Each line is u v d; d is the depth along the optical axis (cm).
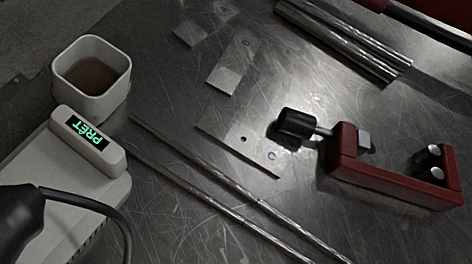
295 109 51.0
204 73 54.9
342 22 56.5
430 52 55.3
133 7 62.6
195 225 43.5
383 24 58.8
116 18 61.4
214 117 50.3
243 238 42.3
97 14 184.7
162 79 54.7
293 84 53.2
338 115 50.1
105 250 42.5
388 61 53.5
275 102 51.8
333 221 42.5
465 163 45.3
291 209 43.7
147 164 47.2
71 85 46.4
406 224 41.7
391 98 51.1
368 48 54.8
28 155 43.4
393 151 46.8
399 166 45.6
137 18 61.2
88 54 53.6
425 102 50.5
